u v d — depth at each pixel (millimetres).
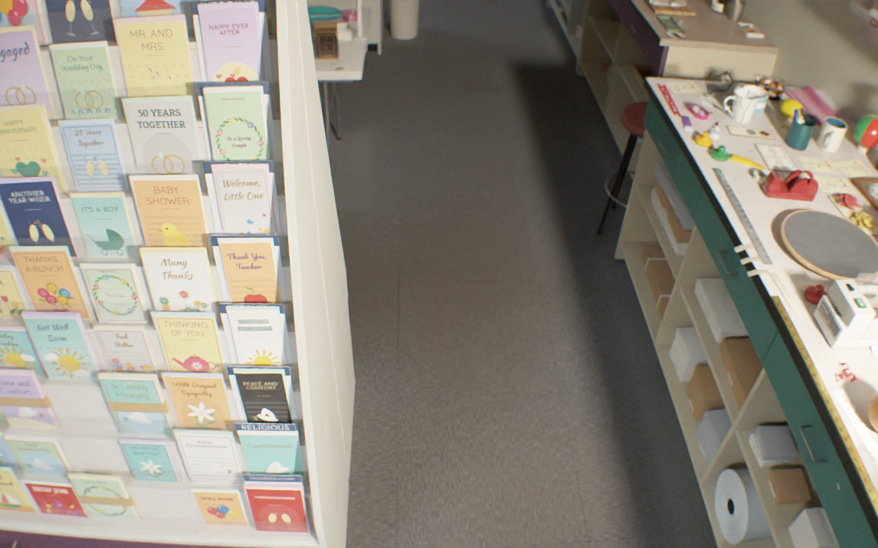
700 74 2982
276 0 1073
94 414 1440
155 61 1144
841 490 1323
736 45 2885
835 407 1358
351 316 2792
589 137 3941
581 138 3928
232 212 1258
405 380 2550
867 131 2117
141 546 1590
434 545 2052
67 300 1325
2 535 1575
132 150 1212
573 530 2099
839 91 2454
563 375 2590
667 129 2389
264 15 1111
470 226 3265
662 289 2719
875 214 1914
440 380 2556
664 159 2427
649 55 3094
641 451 2332
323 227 1615
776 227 1839
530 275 3015
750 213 1884
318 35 2863
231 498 1518
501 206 3394
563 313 2843
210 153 1223
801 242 1743
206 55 1143
